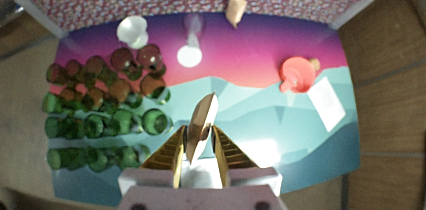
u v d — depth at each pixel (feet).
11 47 3.453
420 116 2.037
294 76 2.314
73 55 1.996
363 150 3.819
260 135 2.121
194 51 2.203
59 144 1.773
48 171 3.585
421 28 1.706
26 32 3.268
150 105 2.028
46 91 3.980
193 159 0.566
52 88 1.876
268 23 2.415
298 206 4.334
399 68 2.541
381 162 3.118
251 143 2.092
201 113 0.599
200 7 2.217
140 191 0.205
